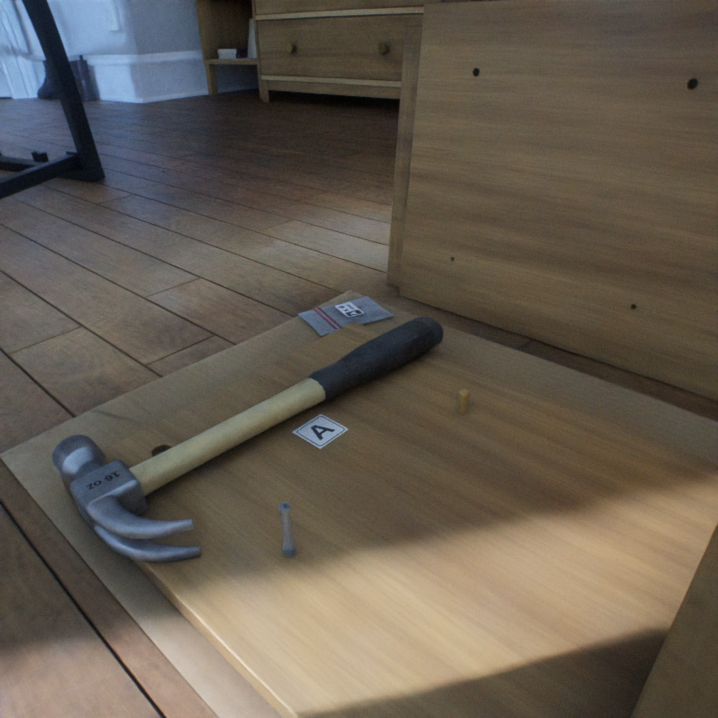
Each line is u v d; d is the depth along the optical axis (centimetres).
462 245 59.4
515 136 52.1
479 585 30.3
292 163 133.3
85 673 28.5
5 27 290.0
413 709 24.8
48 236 90.6
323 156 139.3
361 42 195.1
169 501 36.2
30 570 34.2
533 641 27.4
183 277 74.1
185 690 27.8
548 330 55.7
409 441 40.8
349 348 52.7
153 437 41.9
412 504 35.5
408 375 48.4
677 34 41.4
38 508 38.7
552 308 54.8
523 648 27.1
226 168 130.2
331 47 204.5
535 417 42.9
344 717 24.6
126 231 91.5
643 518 34.0
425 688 25.6
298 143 155.2
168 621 30.6
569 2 45.5
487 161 54.7
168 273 75.4
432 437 41.1
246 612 29.2
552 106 49.0
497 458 39.0
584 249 51.0
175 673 28.5
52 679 28.3
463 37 52.5
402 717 24.5
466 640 27.6
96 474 34.6
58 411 48.7
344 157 137.7
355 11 191.5
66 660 29.1
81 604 32.1
